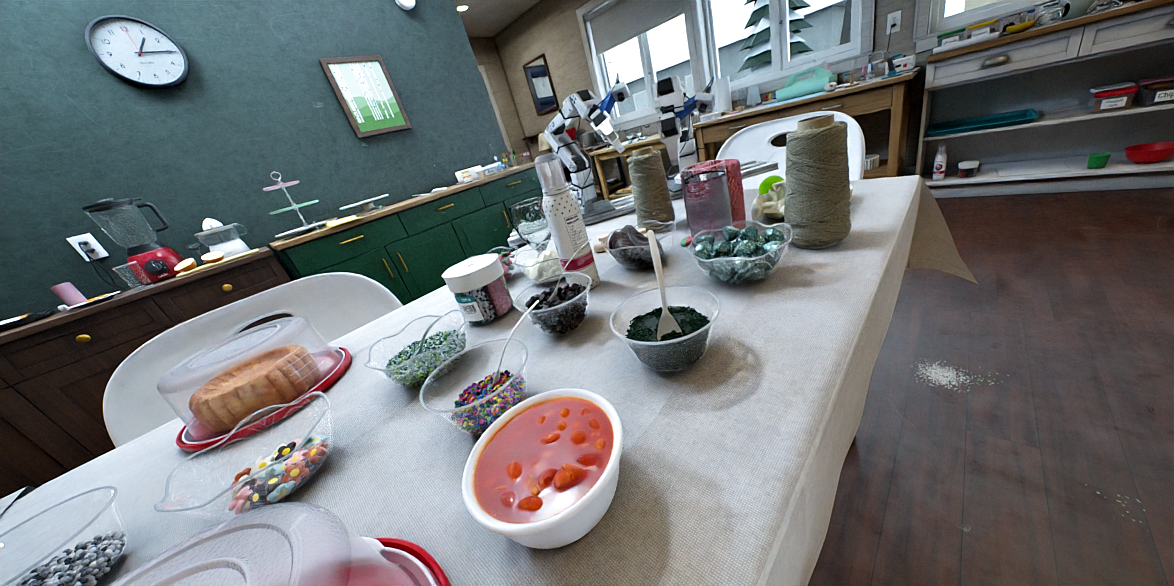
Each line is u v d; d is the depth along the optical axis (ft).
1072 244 5.029
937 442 3.071
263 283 5.831
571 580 0.665
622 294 1.713
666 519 0.720
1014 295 4.420
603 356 1.289
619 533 0.719
